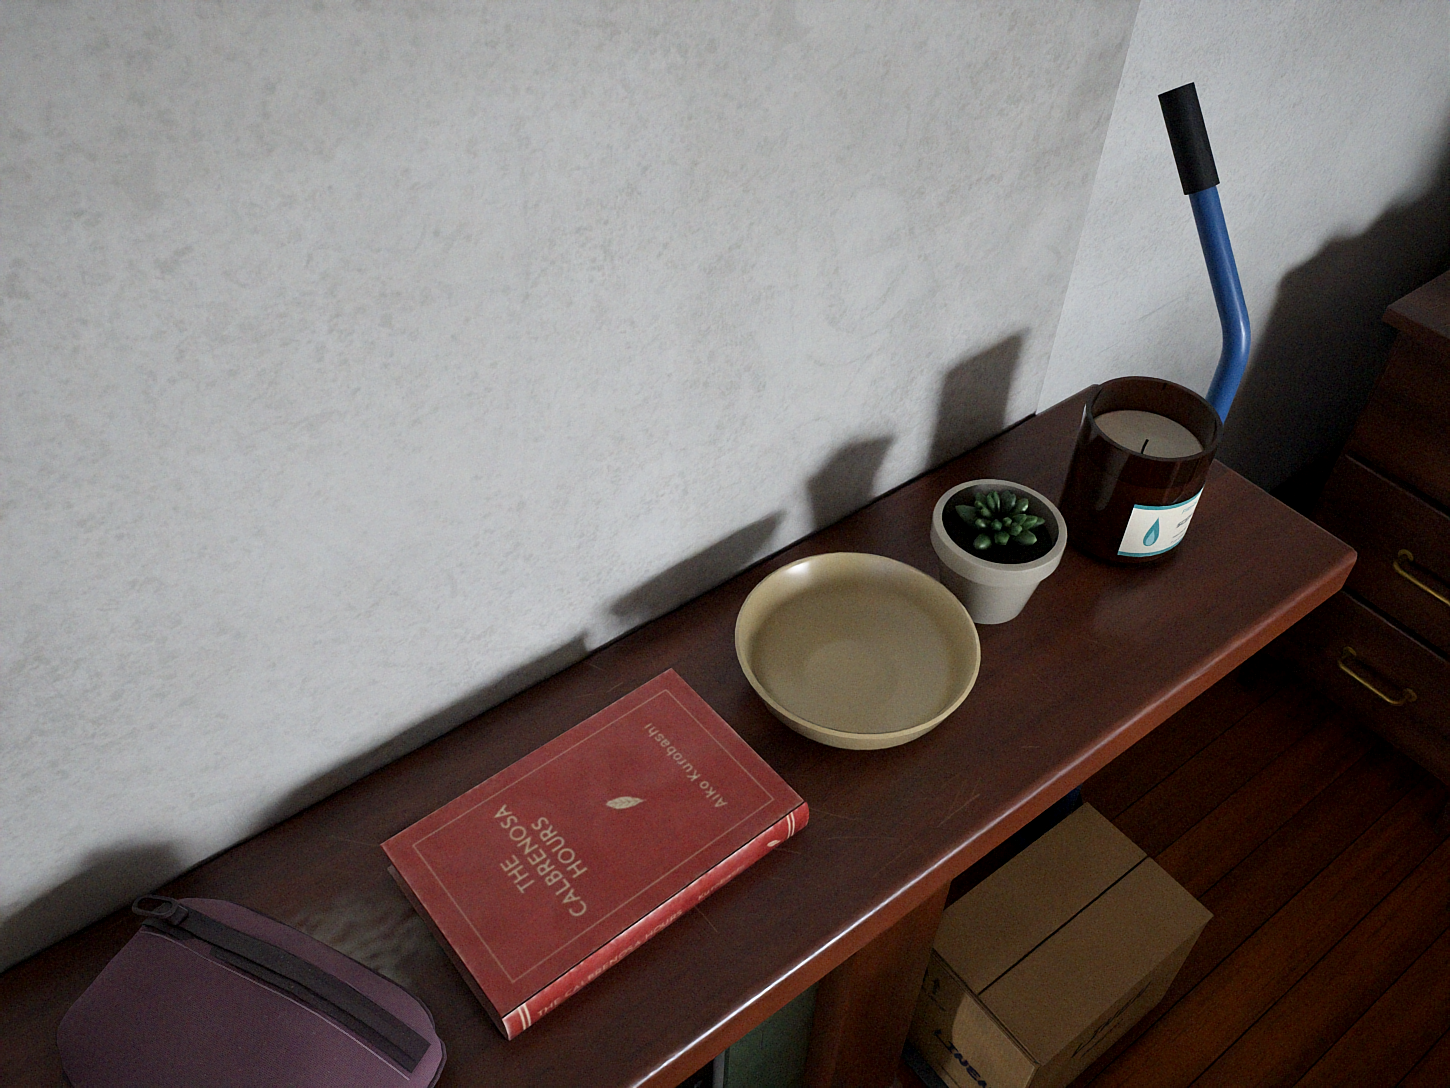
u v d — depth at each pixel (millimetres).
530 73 444
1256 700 2122
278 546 498
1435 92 1697
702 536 674
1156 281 1517
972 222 660
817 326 630
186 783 542
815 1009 1258
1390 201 1819
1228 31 1296
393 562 542
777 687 640
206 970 494
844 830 595
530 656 641
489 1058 515
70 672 471
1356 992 1755
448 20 413
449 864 553
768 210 559
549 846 561
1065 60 629
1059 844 1623
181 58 369
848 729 623
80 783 505
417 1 403
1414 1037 1711
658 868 554
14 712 466
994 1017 1462
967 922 1542
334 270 441
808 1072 1357
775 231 570
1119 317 1512
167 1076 468
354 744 596
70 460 421
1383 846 1924
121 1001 489
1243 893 1861
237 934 508
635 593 666
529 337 516
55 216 373
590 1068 513
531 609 620
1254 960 1786
